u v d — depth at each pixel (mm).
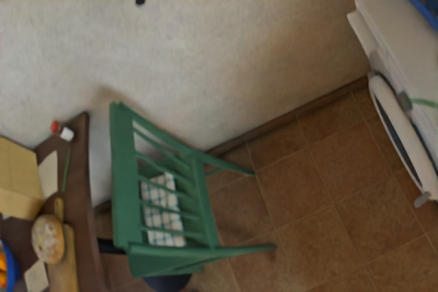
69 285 390
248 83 1087
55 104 585
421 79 610
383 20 684
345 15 1074
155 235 758
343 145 1402
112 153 495
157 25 676
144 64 737
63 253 423
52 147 607
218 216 1216
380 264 1140
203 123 1120
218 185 1291
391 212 1251
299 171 1339
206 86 971
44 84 518
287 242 1177
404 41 655
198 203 835
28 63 442
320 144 1404
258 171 1334
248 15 844
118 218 429
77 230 492
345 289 1083
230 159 1359
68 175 568
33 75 473
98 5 516
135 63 713
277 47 1022
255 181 1310
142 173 871
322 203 1269
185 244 756
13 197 388
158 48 732
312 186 1306
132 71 724
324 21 1044
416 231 1209
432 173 775
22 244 412
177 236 756
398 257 1155
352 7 1059
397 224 1225
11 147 465
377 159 1368
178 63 819
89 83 639
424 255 1157
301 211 1248
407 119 776
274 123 1399
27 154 533
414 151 762
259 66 1048
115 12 563
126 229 439
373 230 1212
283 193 1286
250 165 1347
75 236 481
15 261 365
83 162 595
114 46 625
